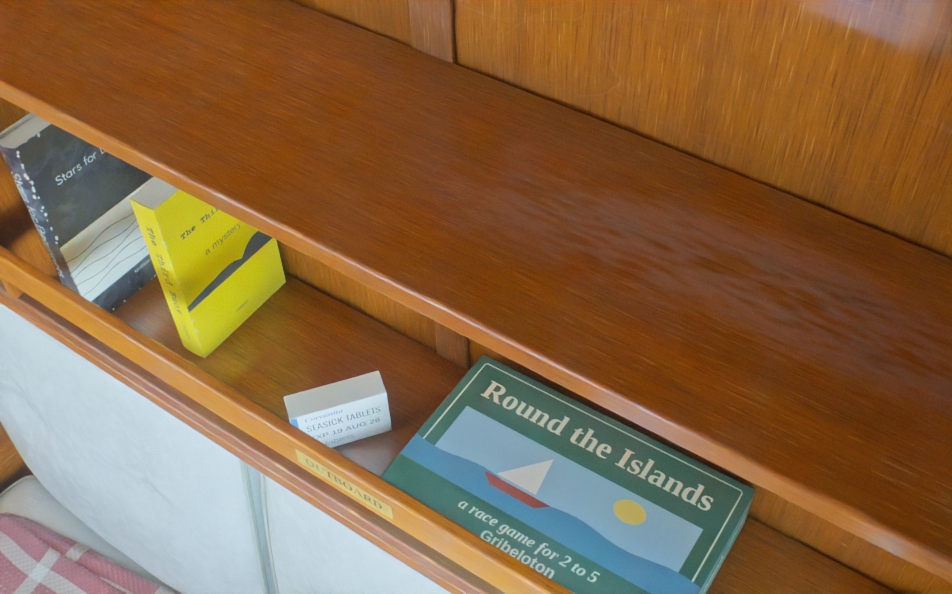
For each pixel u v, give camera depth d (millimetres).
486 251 533
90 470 1278
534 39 600
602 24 564
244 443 813
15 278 836
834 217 547
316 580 1080
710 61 538
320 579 1071
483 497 739
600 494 740
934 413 460
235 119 612
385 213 554
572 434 775
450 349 877
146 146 596
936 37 458
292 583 1141
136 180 889
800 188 558
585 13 566
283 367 886
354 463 689
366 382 809
